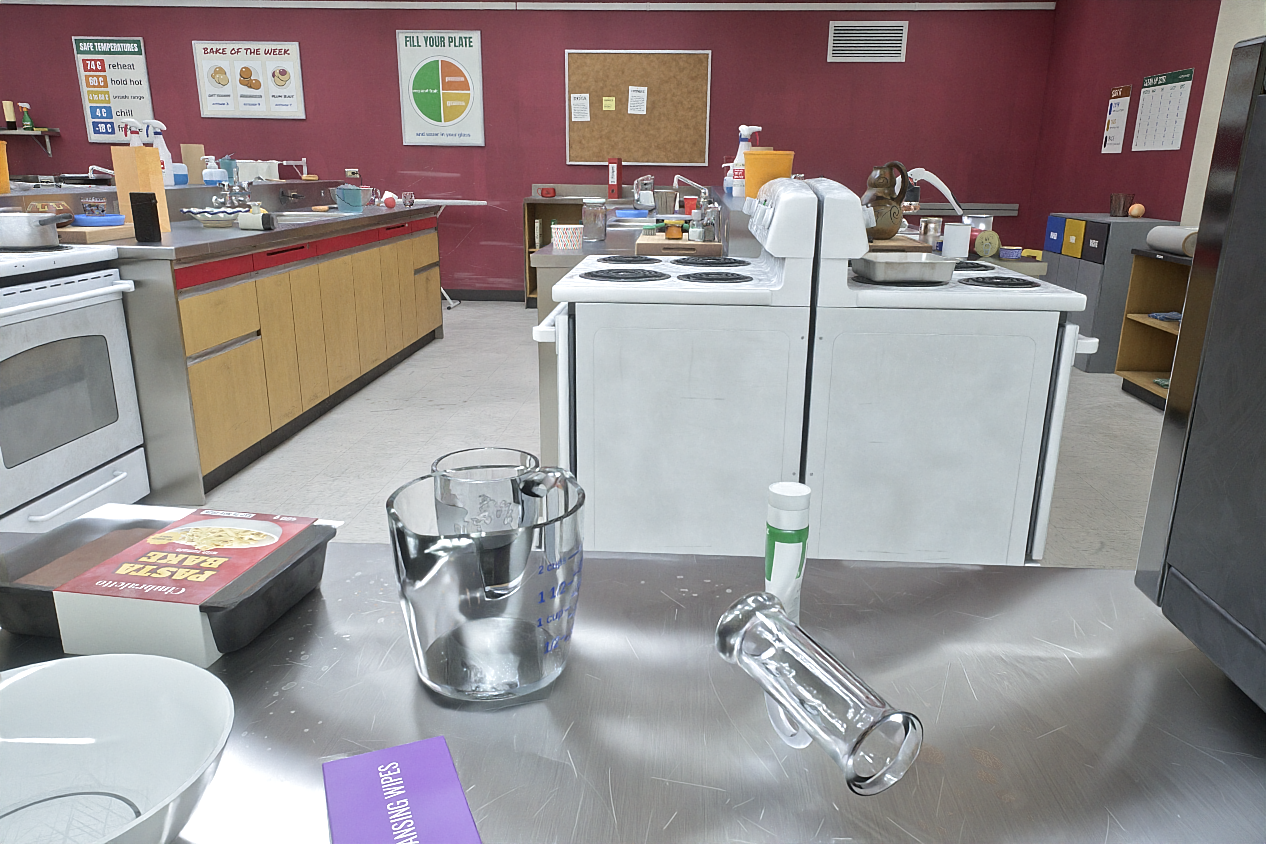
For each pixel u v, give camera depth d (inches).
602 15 292.26
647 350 88.23
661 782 17.46
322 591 24.99
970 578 26.24
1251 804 17.13
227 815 16.49
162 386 124.10
